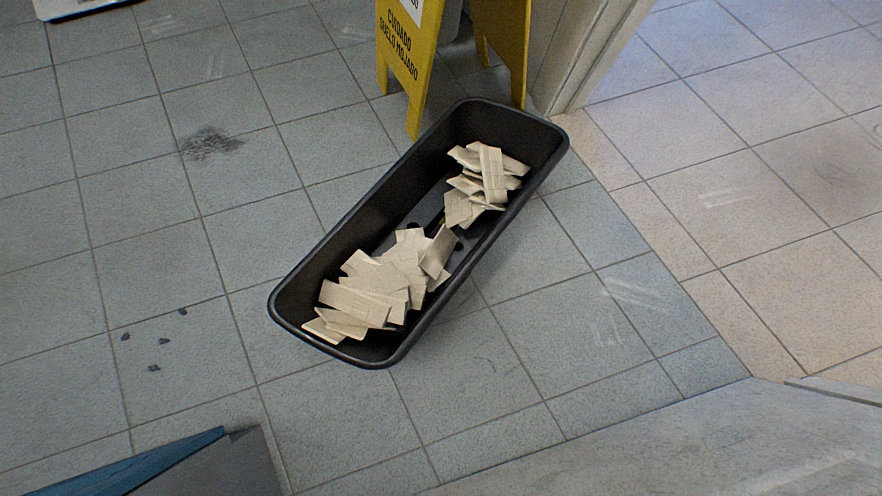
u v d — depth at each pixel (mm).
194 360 608
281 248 677
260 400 586
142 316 635
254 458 521
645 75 813
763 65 819
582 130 762
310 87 811
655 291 641
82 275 663
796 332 614
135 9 904
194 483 412
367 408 580
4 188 728
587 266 658
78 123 783
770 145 744
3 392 594
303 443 563
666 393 583
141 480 361
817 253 662
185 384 595
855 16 869
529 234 681
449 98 796
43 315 638
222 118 784
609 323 622
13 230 696
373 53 844
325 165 739
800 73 810
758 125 762
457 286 431
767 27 860
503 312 631
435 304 421
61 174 738
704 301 634
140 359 610
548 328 620
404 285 471
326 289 514
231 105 796
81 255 676
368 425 571
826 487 326
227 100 801
